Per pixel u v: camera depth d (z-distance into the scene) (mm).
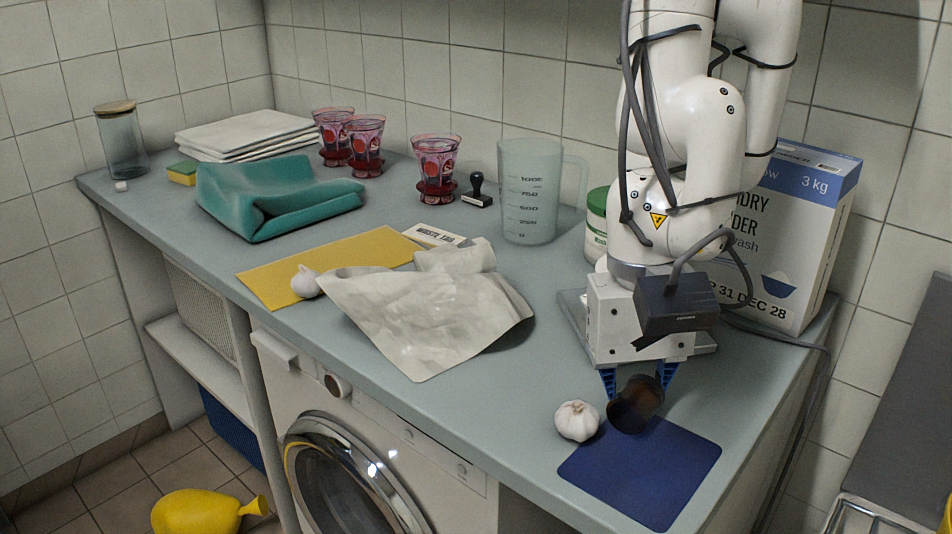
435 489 927
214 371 1566
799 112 892
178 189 1372
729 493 657
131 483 1744
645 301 536
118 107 1366
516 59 1212
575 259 1059
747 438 679
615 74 1081
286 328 900
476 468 819
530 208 1062
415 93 1441
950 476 897
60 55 1359
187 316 1698
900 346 908
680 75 538
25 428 1570
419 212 1237
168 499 1478
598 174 1188
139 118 1566
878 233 875
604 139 1149
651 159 526
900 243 857
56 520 1603
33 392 1562
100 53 1430
